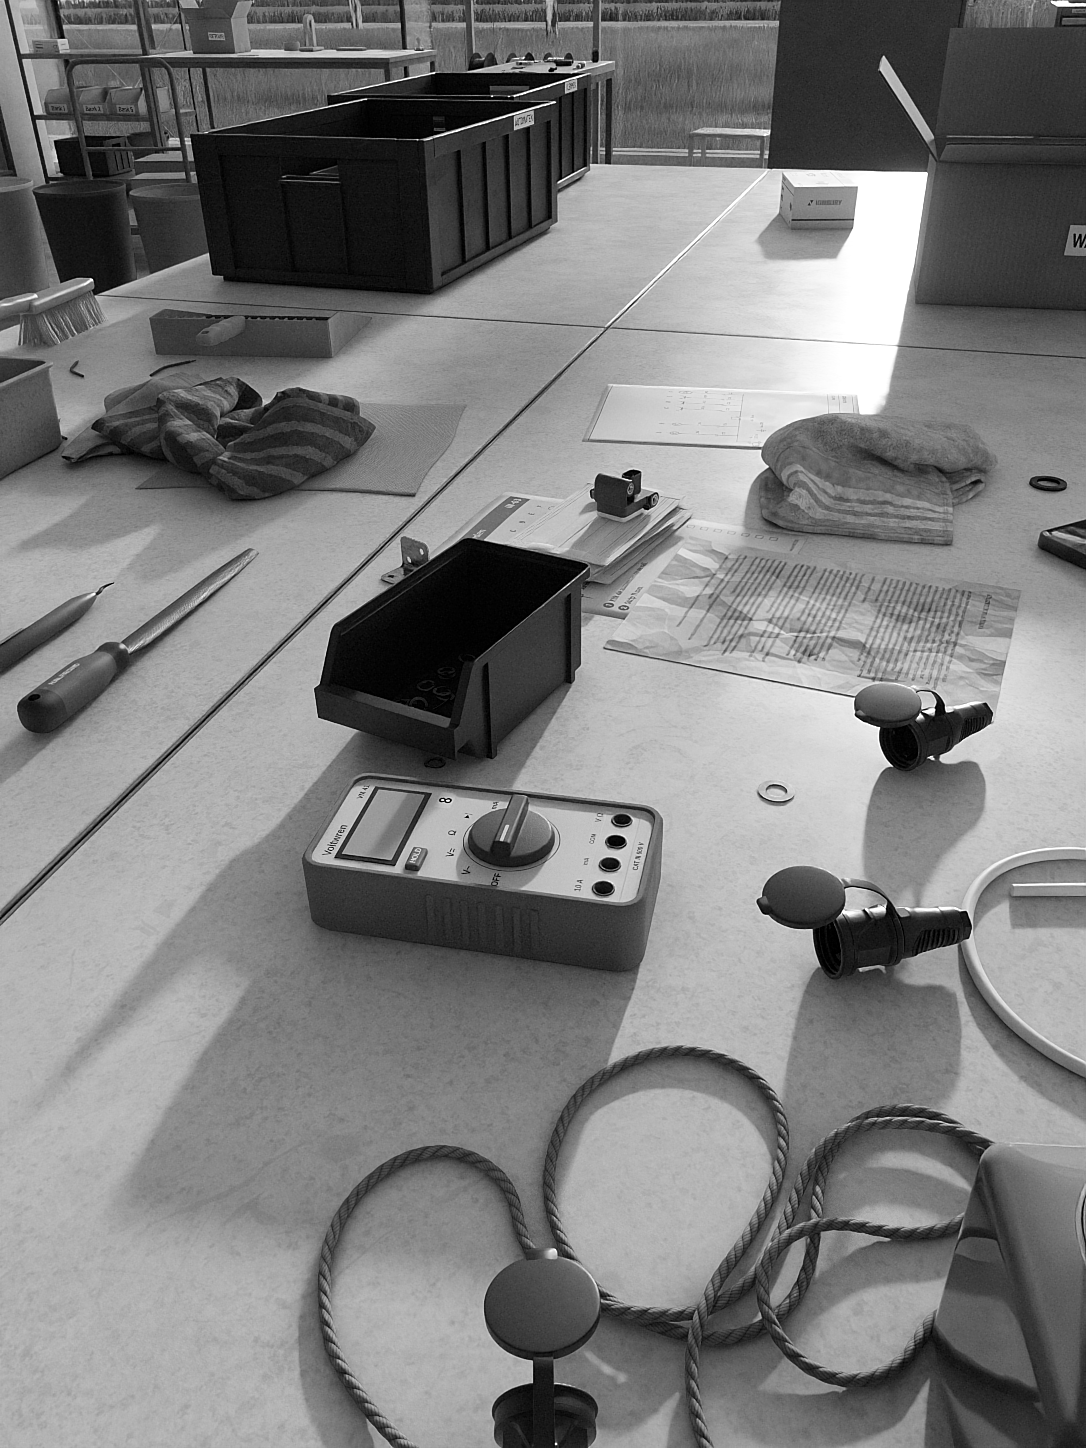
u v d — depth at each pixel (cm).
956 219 167.7
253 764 75.7
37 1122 52.2
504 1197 48.7
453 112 224.9
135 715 80.9
